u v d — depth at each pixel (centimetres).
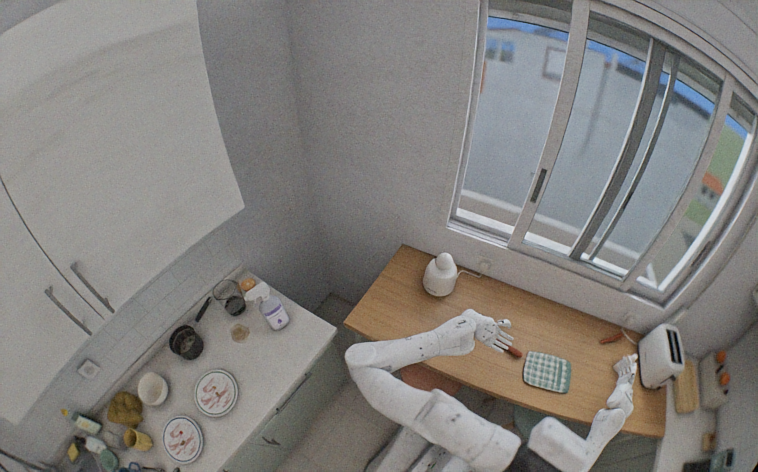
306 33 91.6
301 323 103.3
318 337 98.5
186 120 49.9
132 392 66.8
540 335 91.7
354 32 82.6
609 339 81.6
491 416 135.7
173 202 54.2
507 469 32.3
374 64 87.7
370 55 86.0
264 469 91.7
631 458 50.0
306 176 147.0
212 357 87.5
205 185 61.5
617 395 50.2
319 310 207.8
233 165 101.5
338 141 120.0
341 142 119.4
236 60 81.7
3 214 14.2
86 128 28.8
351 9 76.7
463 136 87.4
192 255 95.2
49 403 29.9
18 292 18.0
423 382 103.9
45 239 25.0
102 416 52.4
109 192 38.0
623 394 48.1
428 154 99.9
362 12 75.9
